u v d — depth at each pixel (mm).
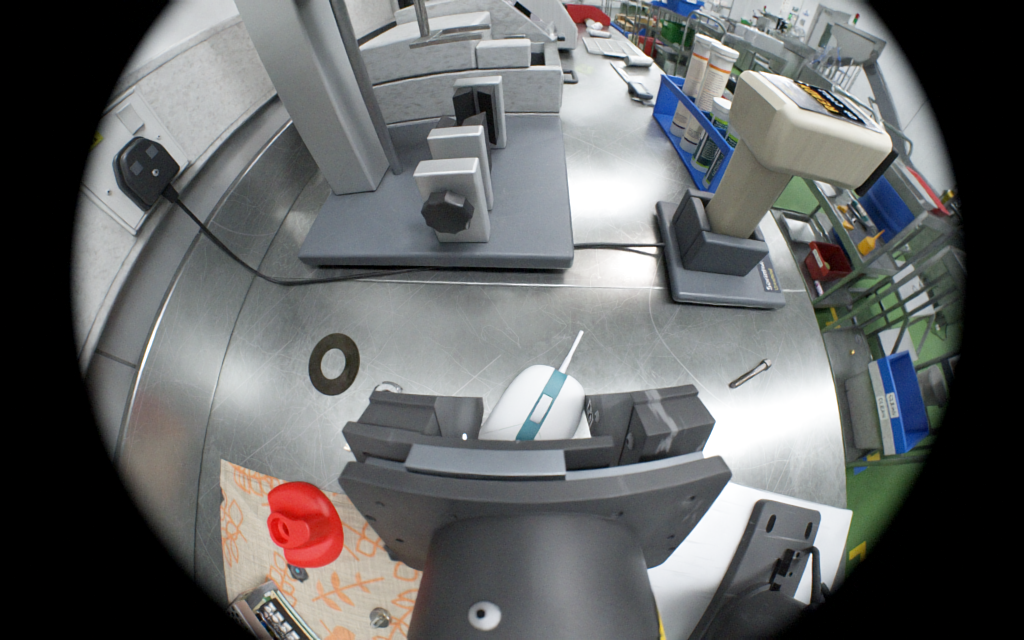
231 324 210
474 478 58
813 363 172
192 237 172
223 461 140
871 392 539
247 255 234
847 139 76
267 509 126
